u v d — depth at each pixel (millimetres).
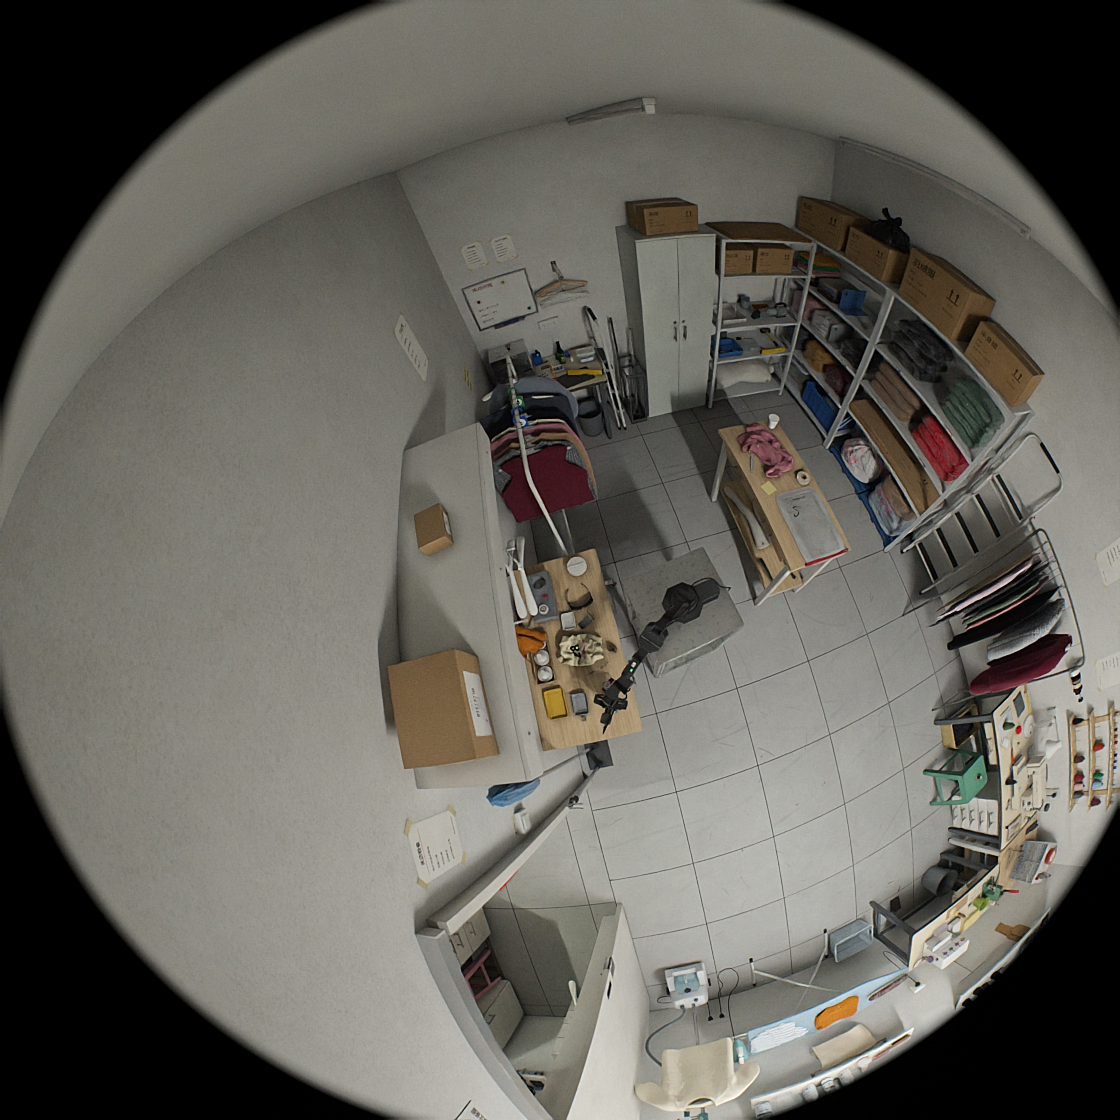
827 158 1171
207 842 179
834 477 2840
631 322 2706
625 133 1250
